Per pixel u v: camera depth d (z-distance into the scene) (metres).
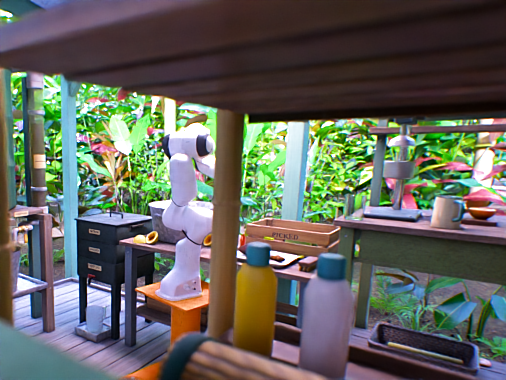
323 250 1.827
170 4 0.163
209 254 1.939
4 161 0.293
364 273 1.943
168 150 1.703
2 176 0.292
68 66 0.269
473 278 1.291
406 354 1.563
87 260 2.431
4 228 0.298
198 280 1.789
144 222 2.448
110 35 0.197
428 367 0.482
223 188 0.589
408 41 0.201
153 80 0.316
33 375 0.156
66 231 3.469
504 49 0.214
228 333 0.606
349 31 0.191
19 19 0.224
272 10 0.160
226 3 0.153
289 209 2.236
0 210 0.292
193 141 1.645
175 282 1.744
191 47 0.217
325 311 0.462
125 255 2.235
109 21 0.183
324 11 0.160
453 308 2.881
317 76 0.292
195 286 1.785
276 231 1.953
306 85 0.337
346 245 1.512
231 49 0.228
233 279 0.616
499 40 0.197
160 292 1.792
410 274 3.274
